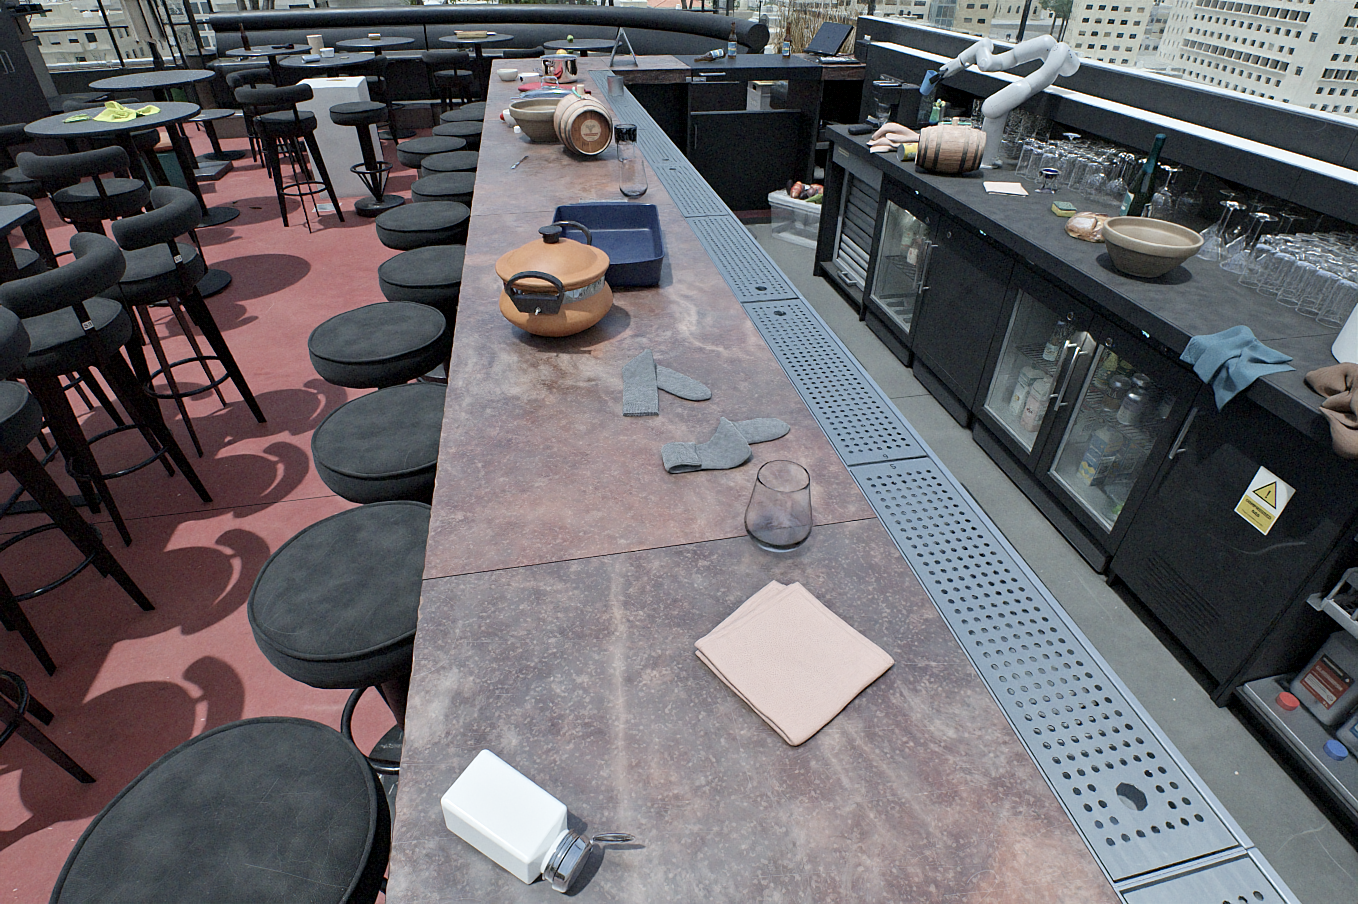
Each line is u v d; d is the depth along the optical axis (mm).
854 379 1295
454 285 2423
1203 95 2478
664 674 740
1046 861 586
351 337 2046
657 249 1672
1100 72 2927
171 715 1895
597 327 1406
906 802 629
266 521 2548
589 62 4659
